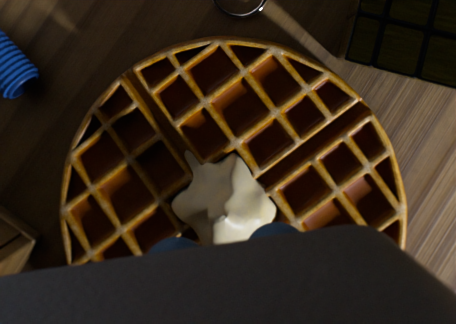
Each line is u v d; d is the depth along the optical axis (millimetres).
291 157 304
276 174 304
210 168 299
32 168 331
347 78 315
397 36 258
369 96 312
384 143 293
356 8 263
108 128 310
